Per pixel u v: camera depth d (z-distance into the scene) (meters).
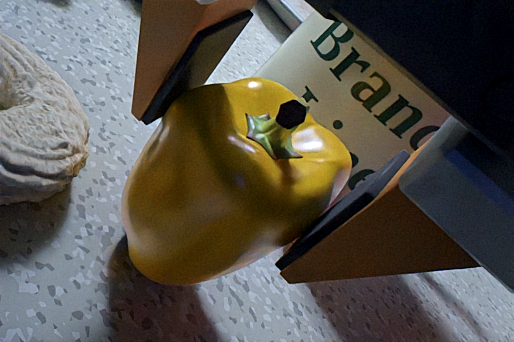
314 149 0.133
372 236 0.104
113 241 0.158
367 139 0.195
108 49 0.235
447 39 0.078
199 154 0.123
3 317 0.122
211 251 0.127
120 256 0.155
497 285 0.300
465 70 0.078
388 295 0.225
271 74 0.224
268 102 0.139
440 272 0.270
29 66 0.162
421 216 0.096
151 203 0.137
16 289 0.129
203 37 0.119
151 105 0.136
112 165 0.182
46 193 0.139
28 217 0.146
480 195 0.084
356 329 0.196
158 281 0.144
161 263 0.137
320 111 0.202
